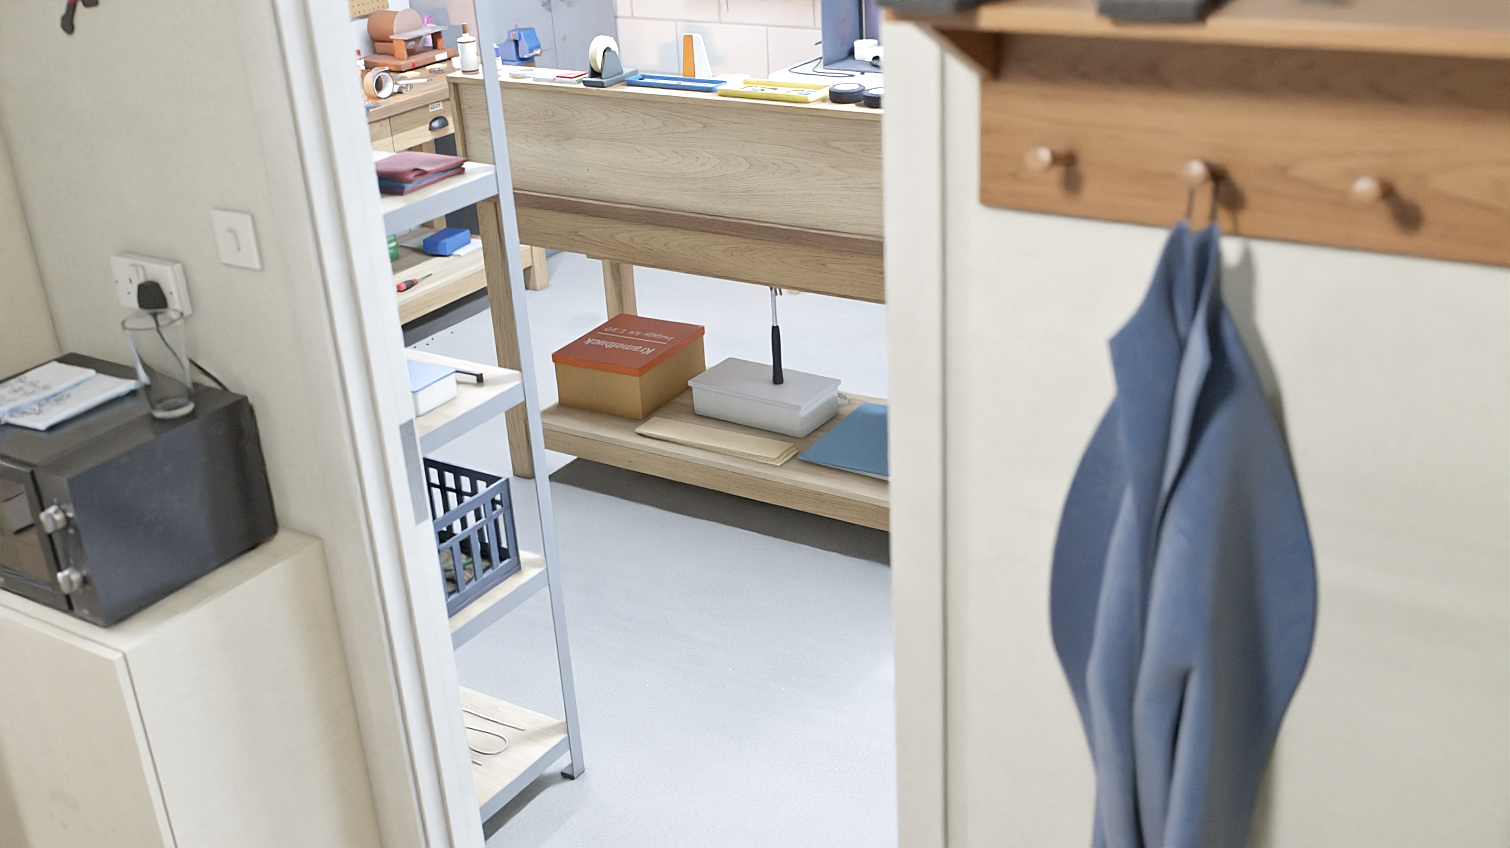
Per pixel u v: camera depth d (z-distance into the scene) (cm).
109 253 251.8
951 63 159.1
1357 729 163.8
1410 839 165.5
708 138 378.7
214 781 241.0
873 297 371.2
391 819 270.0
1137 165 150.8
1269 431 152.0
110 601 225.2
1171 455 149.7
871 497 395.9
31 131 250.3
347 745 264.8
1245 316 152.8
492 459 476.0
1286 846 174.3
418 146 622.3
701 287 611.4
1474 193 135.3
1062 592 170.4
